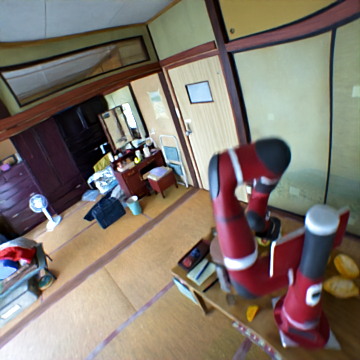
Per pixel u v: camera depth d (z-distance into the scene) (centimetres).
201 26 155.7
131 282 189.8
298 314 56.6
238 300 83.8
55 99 157.5
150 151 332.4
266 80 149.4
